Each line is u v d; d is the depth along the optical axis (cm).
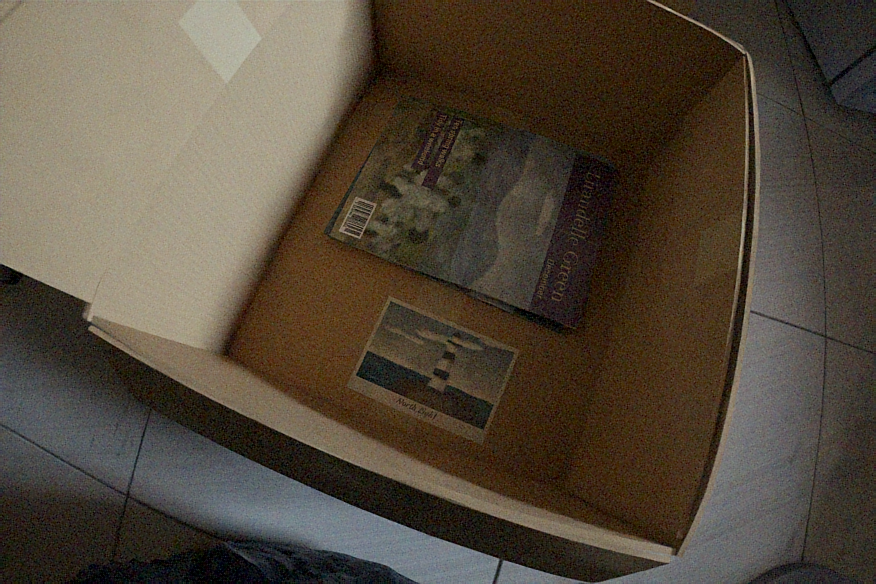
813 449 42.2
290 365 42.5
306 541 38.3
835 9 55.1
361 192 46.3
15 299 43.2
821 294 48.2
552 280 44.4
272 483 39.7
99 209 21.1
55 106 16.7
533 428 41.7
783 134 55.7
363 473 21.8
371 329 43.9
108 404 40.7
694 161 35.7
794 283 48.4
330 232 44.8
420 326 44.1
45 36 15.1
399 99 52.0
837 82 56.5
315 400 39.0
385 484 22.1
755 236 25.3
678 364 27.9
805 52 62.9
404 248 44.7
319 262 45.6
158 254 27.4
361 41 44.8
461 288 45.0
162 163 24.4
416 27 44.5
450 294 45.2
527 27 39.8
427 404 42.0
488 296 43.8
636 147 49.4
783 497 40.5
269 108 34.5
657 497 23.7
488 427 41.5
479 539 24.8
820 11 57.8
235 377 30.0
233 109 29.7
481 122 49.6
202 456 40.0
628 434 30.7
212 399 21.3
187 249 30.7
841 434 42.8
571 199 47.2
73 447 39.0
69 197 19.1
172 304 30.8
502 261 44.8
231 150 31.7
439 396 42.2
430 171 47.4
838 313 47.6
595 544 20.0
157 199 25.3
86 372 41.5
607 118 47.2
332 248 46.1
